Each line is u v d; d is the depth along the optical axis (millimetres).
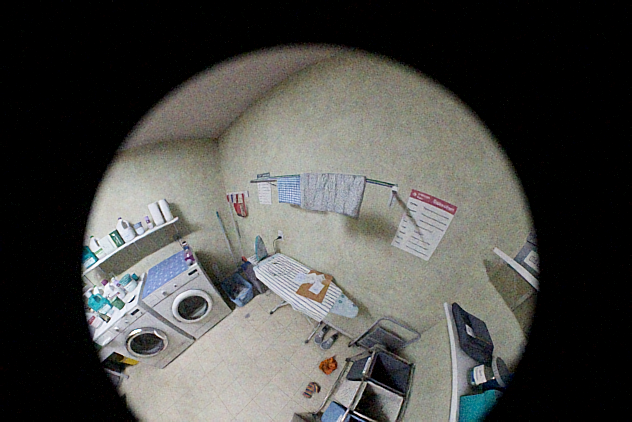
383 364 710
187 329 966
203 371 853
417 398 338
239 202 1308
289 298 824
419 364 518
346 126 352
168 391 501
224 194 1410
